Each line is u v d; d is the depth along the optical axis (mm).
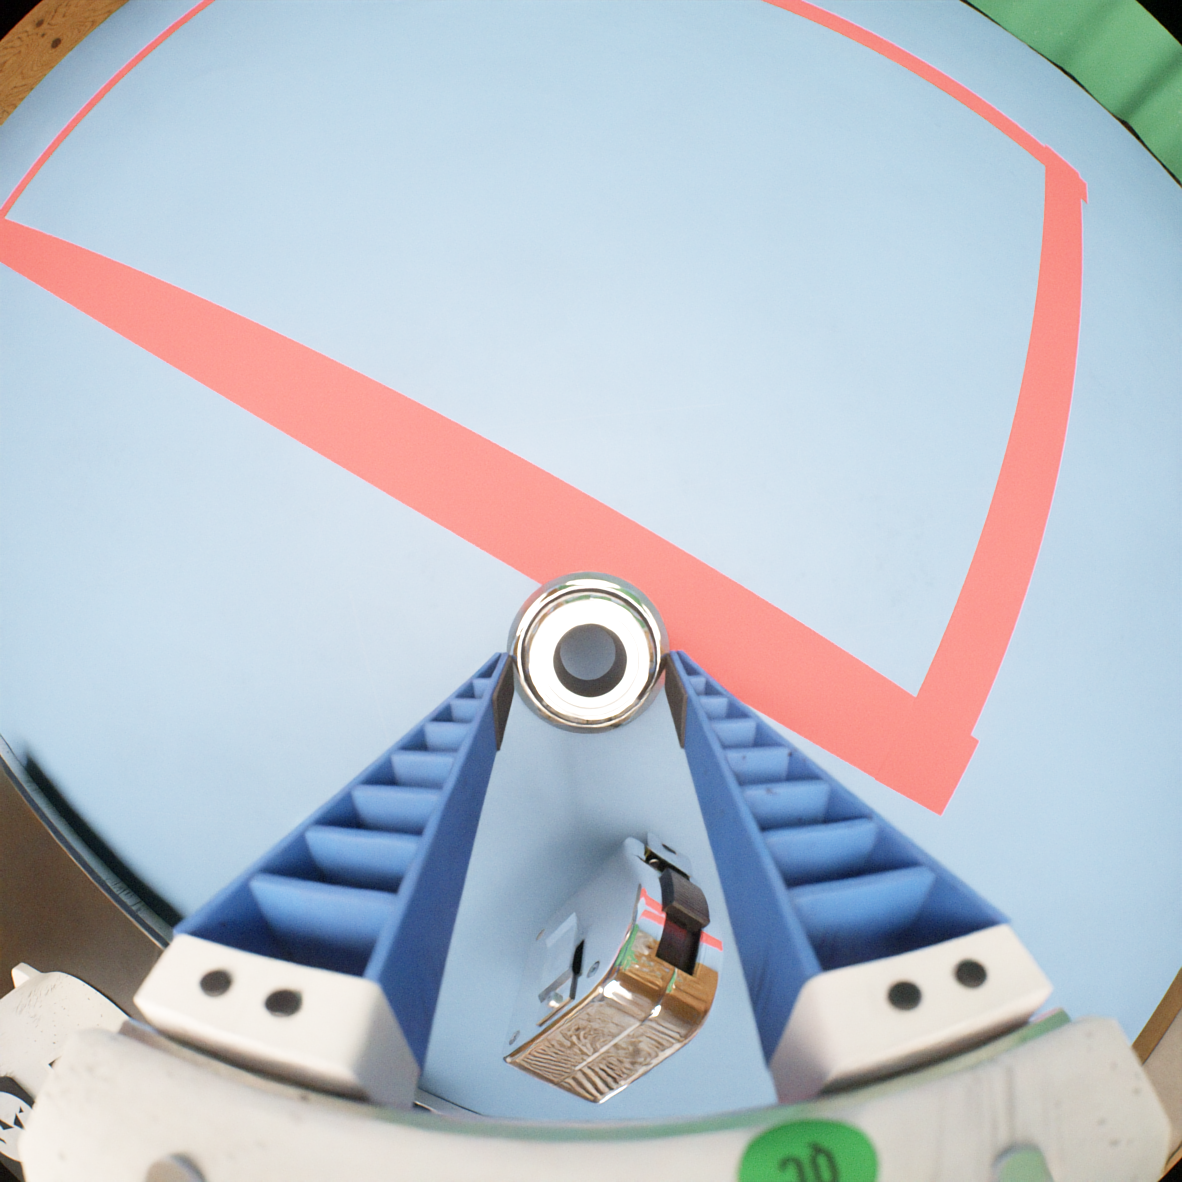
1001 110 231
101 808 199
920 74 230
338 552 207
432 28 226
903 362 215
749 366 213
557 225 216
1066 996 199
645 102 222
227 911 57
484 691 142
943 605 210
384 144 218
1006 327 218
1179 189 241
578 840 203
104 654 203
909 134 225
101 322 212
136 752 201
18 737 200
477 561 208
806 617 209
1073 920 202
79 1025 132
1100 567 212
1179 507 216
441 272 214
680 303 215
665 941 139
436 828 79
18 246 216
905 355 215
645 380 212
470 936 200
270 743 203
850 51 230
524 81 222
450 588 207
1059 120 235
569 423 211
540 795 204
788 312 215
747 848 77
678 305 214
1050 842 205
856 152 222
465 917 201
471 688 140
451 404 211
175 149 220
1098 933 202
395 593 207
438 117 220
